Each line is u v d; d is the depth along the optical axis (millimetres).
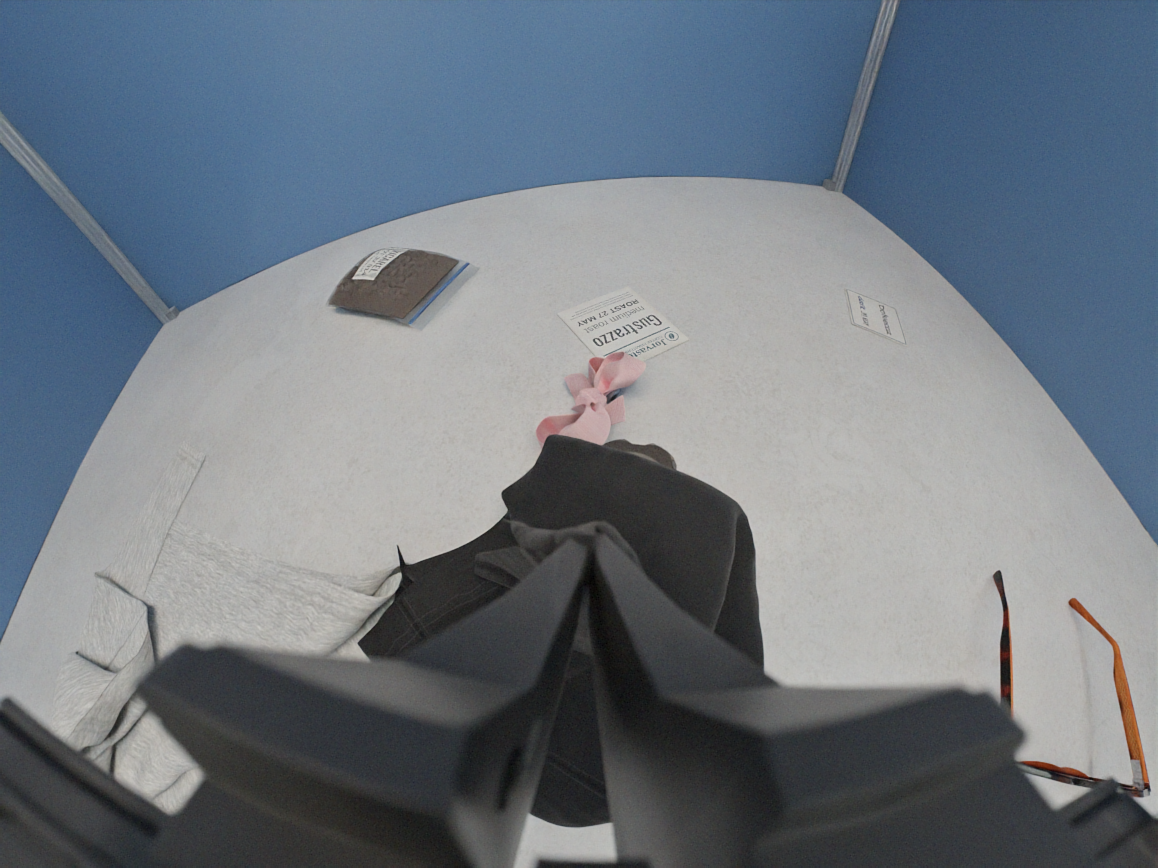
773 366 292
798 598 196
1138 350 164
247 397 303
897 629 175
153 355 380
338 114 328
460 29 287
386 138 379
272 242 434
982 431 249
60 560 194
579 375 266
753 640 164
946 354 304
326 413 284
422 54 301
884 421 260
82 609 170
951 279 382
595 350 302
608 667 61
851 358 297
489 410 277
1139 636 124
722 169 516
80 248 258
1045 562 176
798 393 277
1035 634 149
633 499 171
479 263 386
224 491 244
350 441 267
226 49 209
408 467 253
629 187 491
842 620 184
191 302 442
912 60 285
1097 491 199
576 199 469
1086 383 222
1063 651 137
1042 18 136
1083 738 103
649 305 331
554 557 75
